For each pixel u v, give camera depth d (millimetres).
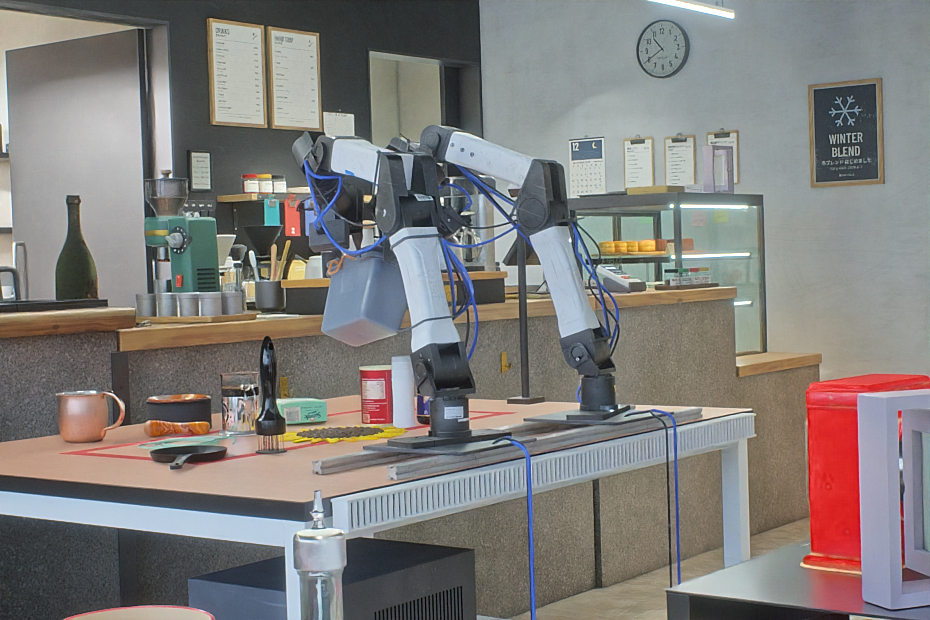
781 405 5870
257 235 4453
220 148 6782
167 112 6556
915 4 6869
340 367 3940
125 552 3341
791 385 5939
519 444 2391
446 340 2492
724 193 5990
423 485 2236
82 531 3256
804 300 7244
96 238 6796
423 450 2398
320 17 7295
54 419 3201
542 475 2479
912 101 6897
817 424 1617
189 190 6626
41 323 3098
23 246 7098
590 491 4854
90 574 3271
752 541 5575
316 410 3083
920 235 6901
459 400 2463
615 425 2704
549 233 2835
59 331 3139
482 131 8293
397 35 7739
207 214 6708
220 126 6783
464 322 4306
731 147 6210
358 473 2349
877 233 7019
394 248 2548
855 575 1577
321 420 3087
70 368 3234
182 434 2980
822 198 7169
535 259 5395
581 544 4811
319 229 2756
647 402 5095
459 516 4325
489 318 4391
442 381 2476
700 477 5372
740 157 7407
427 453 2394
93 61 6757
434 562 2691
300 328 3781
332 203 2725
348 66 7449
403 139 3005
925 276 6896
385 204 2538
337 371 3931
